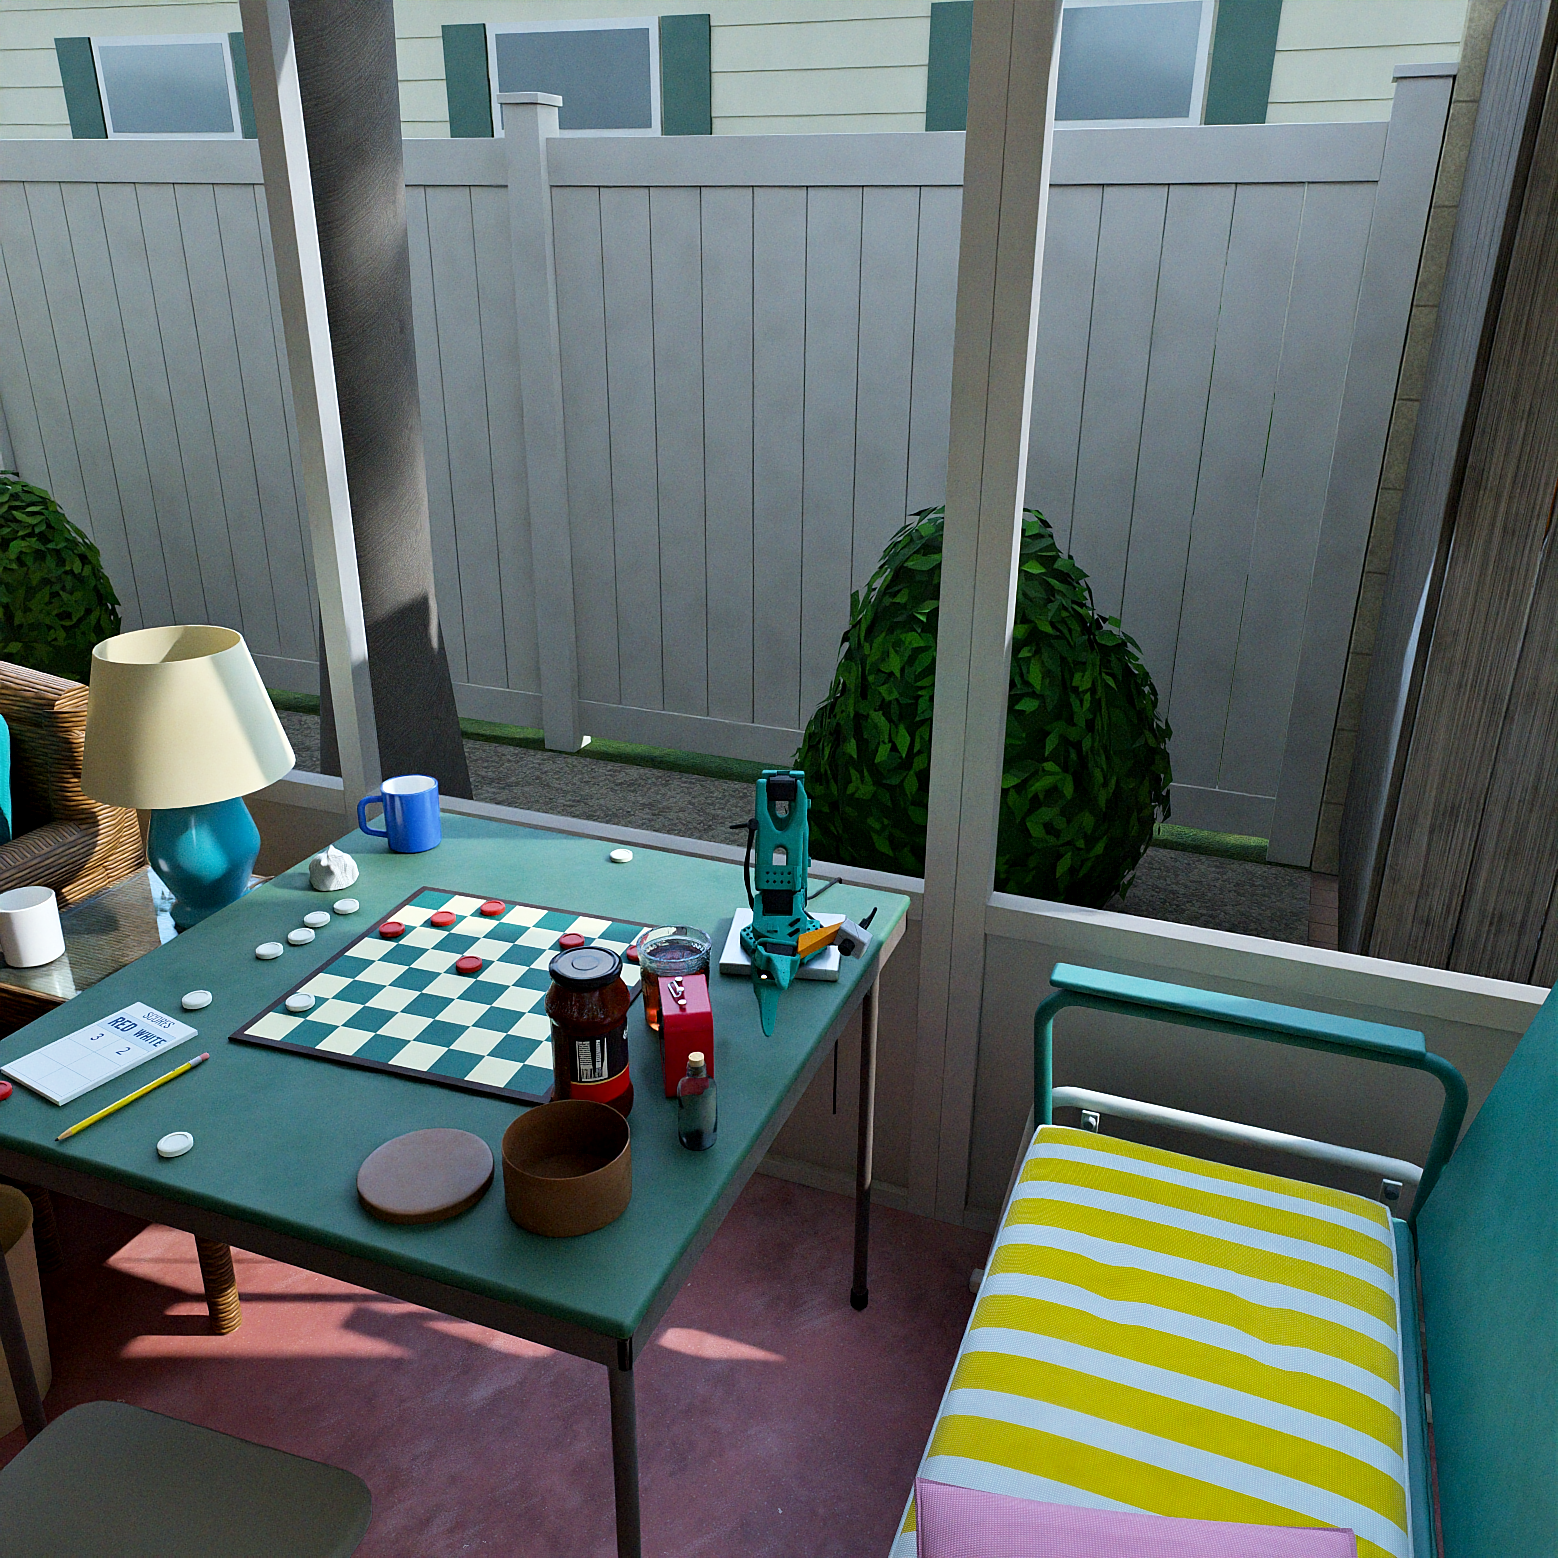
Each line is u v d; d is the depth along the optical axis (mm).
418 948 1709
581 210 3748
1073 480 3522
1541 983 2374
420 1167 1301
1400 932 2431
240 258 4204
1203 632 3539
